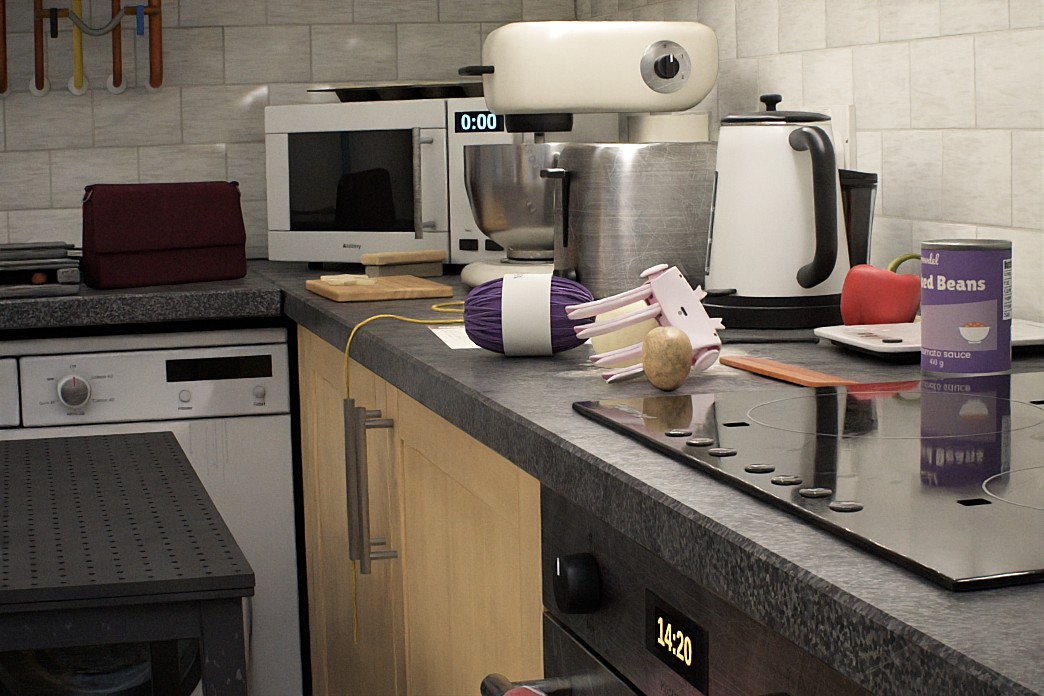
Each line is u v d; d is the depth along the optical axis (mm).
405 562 1899
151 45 3003
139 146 3075
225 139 3110
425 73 3186
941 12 1936
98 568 1596
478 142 2671
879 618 765
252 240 3139
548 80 2341
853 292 1757
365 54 3156
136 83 3063
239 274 2711
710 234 1938
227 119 3107
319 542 2488
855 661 787
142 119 3071
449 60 3195
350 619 2285
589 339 1813
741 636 974
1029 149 1776
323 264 2991
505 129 2646
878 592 799
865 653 776
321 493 2465
